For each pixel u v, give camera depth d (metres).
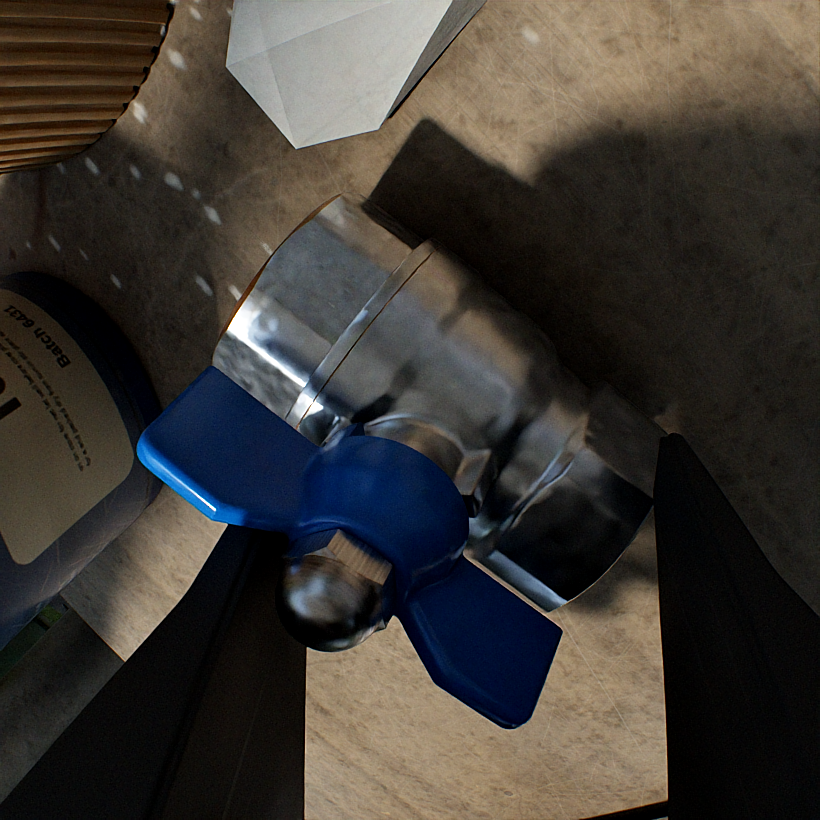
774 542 0.128
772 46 0.088
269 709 0.083
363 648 0.191
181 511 0.192
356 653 0.193
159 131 0.135
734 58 0.091
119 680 0.066
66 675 0.290
